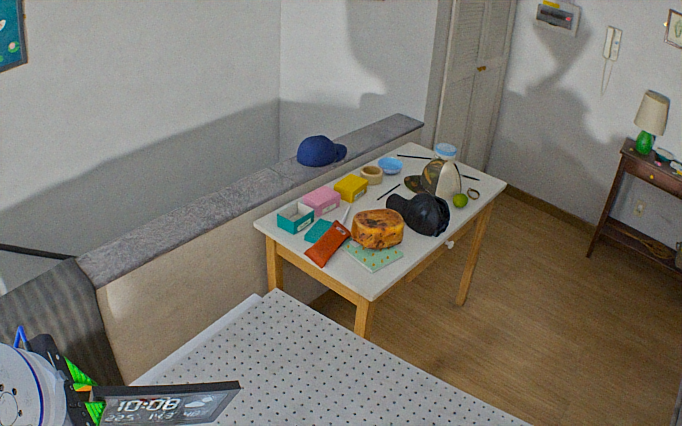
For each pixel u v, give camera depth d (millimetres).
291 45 2819
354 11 2397
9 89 1675
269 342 1076
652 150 2443
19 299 1158
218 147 2869
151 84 2306
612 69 2487
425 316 2353
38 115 1858
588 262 2768
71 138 2059
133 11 2021
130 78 2190
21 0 1513
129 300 1408
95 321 1295
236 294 1825
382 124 2332
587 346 2162
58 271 1279
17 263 2035
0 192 1829
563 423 1771
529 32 2793
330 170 1945
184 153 2682
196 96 2574
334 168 1960
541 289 2544
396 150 2231
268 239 1721
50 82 1839
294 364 1026
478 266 2705
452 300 2458
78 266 1308
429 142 2553
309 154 1897
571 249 2882
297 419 902
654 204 2602
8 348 315
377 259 1530
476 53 2541
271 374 997
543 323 2314
